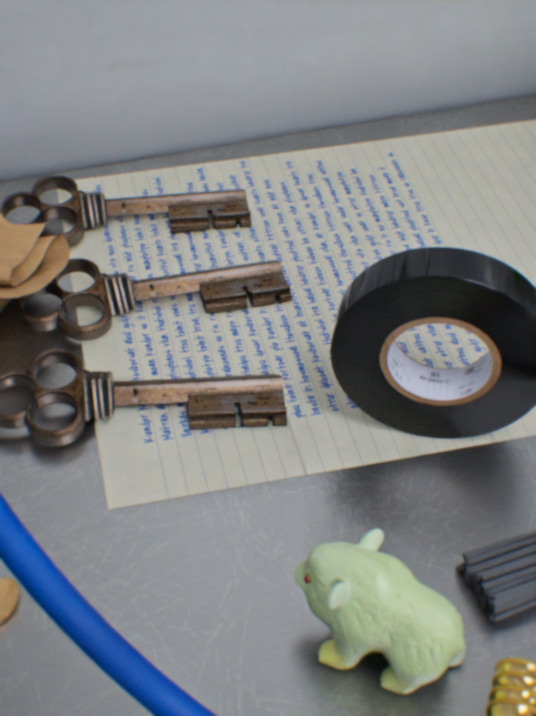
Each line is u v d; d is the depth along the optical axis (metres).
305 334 0.549
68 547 0.459
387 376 0.480
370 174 0.645
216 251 0.596
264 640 0.428
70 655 0.423
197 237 0.604
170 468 0.489
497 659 0.421
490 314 0.447
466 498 0.476
